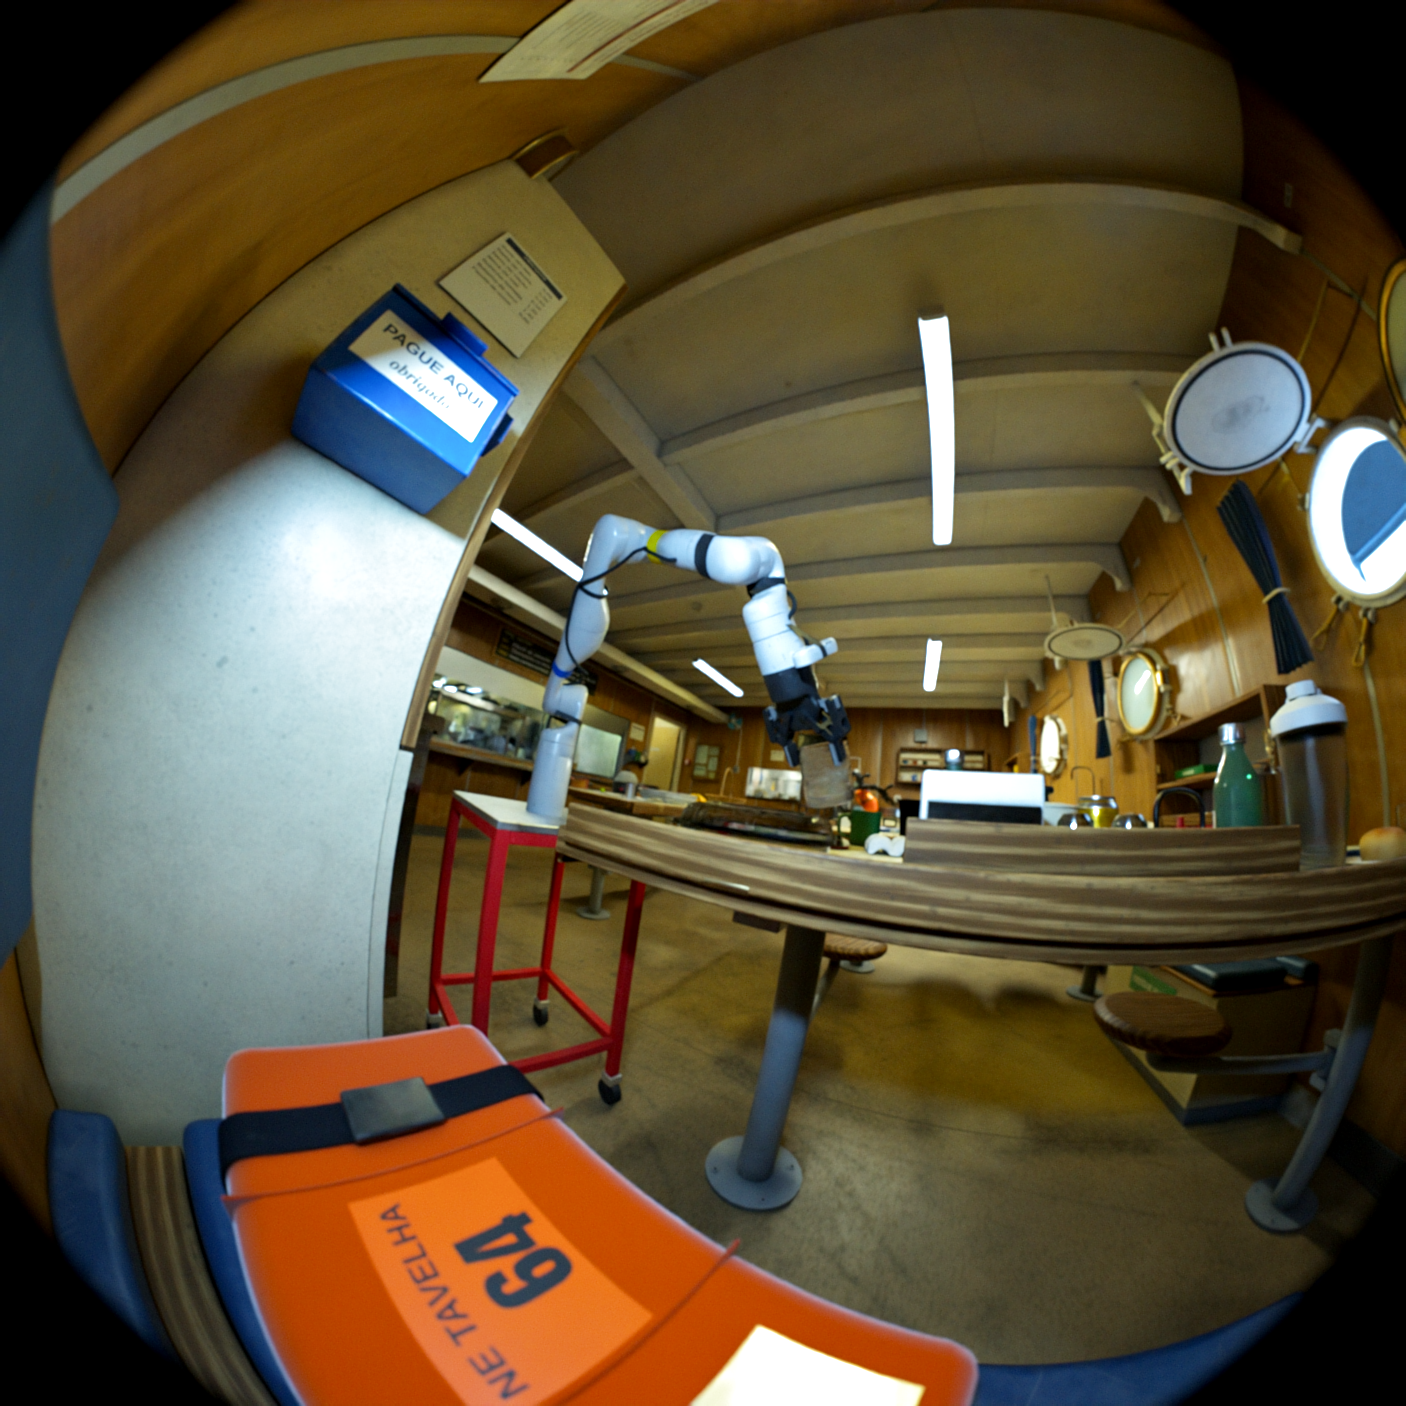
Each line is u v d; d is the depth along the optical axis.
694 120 0.406
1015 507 1.551
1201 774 0.778
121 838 0.106
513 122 0.169
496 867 0.590
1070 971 1.420
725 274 0.804
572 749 0.899
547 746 0.863
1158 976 0.623
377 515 0.290
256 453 0.181
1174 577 1.028
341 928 0.257
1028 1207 0.287
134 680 0.123
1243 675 0.669
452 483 0.284
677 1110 0.691
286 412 0.192
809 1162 0.534
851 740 5.326
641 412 1.507
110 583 0.098
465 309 0.314
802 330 1.040
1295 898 0.093
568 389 1.197
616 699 5.199
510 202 0.303
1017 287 0.650
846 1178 0.479
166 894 0.130
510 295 0.357
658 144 0.477
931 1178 0.439
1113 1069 0.603
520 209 0.322
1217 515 0.687
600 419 1.339
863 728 5.284
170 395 0.100
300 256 0.130
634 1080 0.784
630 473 1.743
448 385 0.241
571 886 2.603
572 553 2.750
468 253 0.288
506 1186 0.116
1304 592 0.367
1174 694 1.098
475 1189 0.107
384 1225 0.063
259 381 0.162
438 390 0.235
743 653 3.974
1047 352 0.805
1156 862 0.193
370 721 0.301
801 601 2.982
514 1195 0.111
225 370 0.132
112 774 0.105
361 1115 0.118
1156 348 0.561
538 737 6.529
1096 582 1.802
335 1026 0.228
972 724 4.529
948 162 0.381
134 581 0.115
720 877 0.361
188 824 0.156
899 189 0.505
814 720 0.541
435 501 0.308
